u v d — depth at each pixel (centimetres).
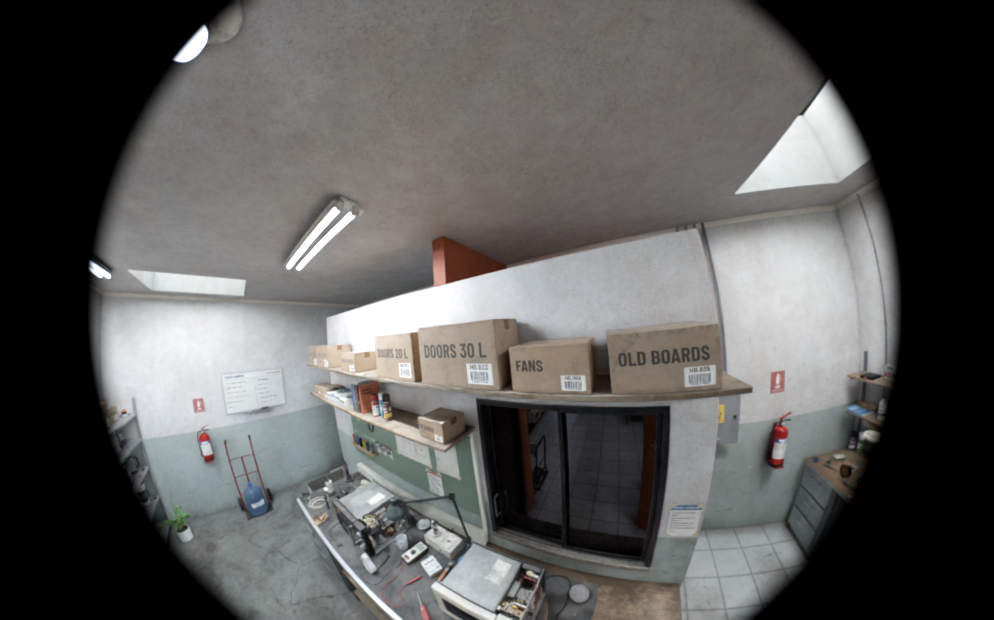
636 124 62.5
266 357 250.9
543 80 48.3
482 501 112.7
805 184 68.6
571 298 94.7
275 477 215.8
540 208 126.9
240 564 78.1
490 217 133.4
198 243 82.0
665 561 59.9
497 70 44.9
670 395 52.0
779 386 109.4
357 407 148.0
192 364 157.7
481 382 86.0
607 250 87.2
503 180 97.6
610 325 85.9
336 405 162.6
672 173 89.6
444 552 98.9
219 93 24.2
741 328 132.3
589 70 43.9
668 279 74.7
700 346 49.7
